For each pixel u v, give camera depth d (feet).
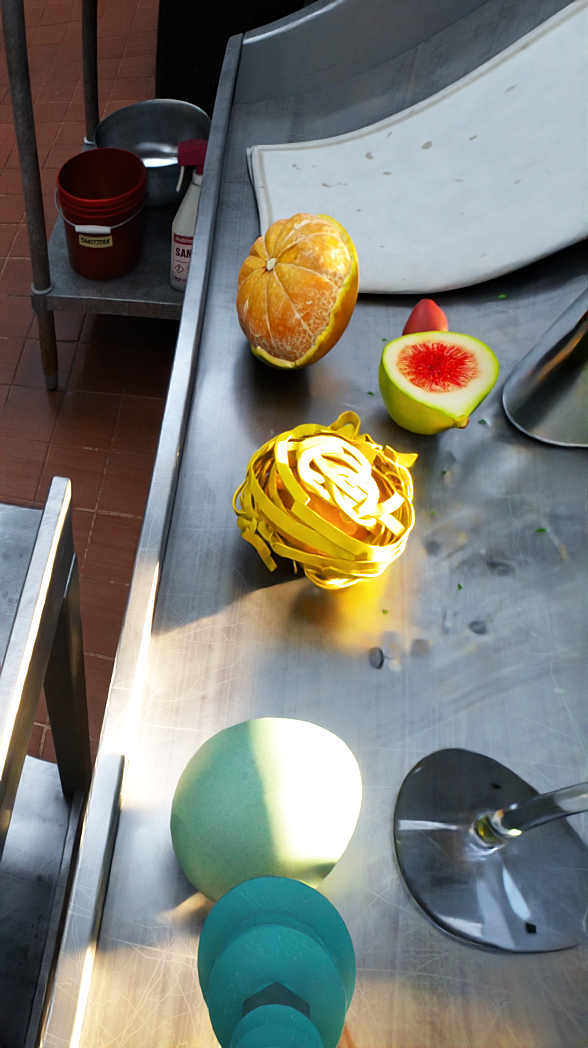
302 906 0.373
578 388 0.925
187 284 1.153
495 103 1.284
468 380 0.944
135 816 0.873
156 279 4.354
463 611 0.894
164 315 4.308
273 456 0.993
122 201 3.966
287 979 0.338
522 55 1.302
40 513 1.082
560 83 1.254
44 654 1.024
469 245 1.146
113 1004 0.784
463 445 1.012
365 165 1.324
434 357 0.976
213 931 0.400
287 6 5.023
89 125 5.197
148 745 0.911
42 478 4.853
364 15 1.451
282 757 0.674
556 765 0.786
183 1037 0.753
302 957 0.338
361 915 0.764
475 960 0.715
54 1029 0.697
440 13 1.450
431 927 0.738
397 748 0.837
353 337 1.158
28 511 1.089
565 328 0.938
